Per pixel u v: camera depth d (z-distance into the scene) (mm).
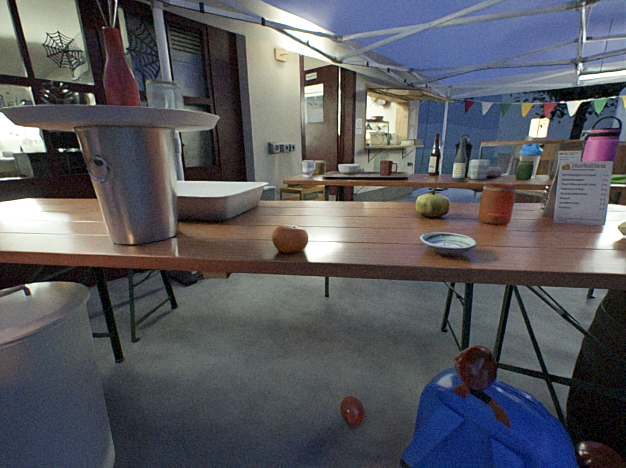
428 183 1594
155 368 1369
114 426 1086
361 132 4297
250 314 1798
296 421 1095
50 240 674
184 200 803
